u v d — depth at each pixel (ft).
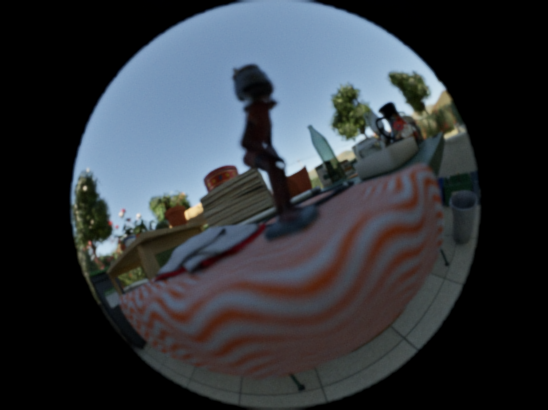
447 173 1.108
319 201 0.594
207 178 1.594
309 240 0.218
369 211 0.183
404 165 0.350
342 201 0.404
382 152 0.405
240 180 1.552
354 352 0.586
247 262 0.260
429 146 0.303
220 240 0.472
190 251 0.419
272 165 0.378
